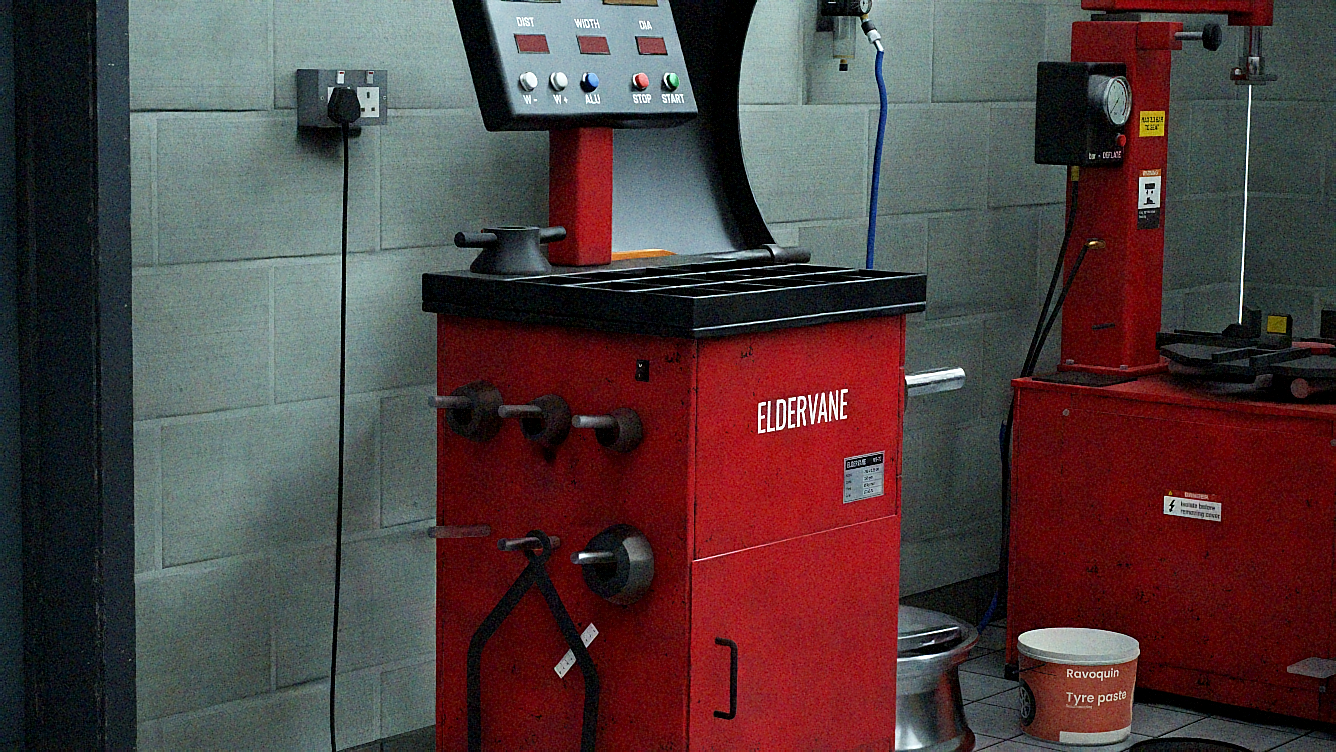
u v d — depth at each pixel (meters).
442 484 3.664
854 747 3.727
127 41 3.674
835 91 5.039
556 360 3.505
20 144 3.730
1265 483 4.750
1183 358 4.890
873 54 5.128
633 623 3.459
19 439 3.793
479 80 3.604
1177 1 5.229
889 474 3.741
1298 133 6.327
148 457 3.789
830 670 3.662
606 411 3.456
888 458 3.736
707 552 3.422
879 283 3.642
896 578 3.780
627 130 4.365
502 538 3.598
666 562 3.413
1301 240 6.347
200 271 3.836
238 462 3.926
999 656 5.338
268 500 3.981
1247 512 4.778
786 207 4.949
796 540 3.569
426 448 4.241
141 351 3.761
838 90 5.046
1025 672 4.691
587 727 3.472
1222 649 4.835
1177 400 4.847
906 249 5.281
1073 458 5.002
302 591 4.053
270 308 3.951
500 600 3.551
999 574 5.125
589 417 3.355
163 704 3.854
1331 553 4.679
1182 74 6.121
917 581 5.425
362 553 4.149
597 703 3.458
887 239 5.225
